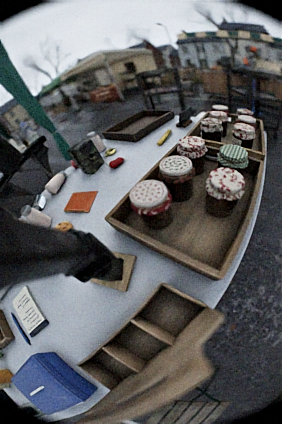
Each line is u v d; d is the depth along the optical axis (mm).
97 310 270
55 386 90
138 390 63
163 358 126
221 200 265
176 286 269
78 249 171
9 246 64
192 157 347
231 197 247
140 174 480
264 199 1049
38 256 86
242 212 312
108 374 152
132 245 346
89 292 300
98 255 218
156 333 181
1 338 204
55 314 276
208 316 139
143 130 602
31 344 218
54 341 227
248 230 291
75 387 106
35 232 107
